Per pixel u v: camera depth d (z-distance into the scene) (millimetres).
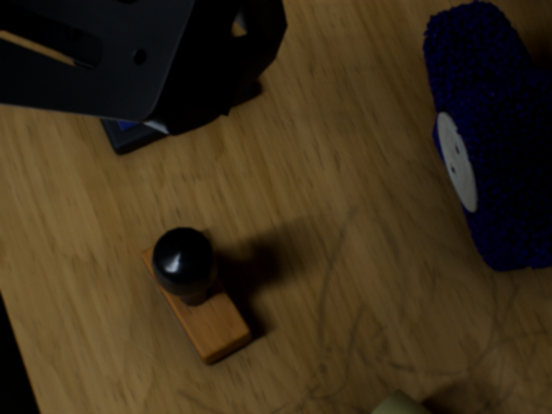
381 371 627
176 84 280
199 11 278
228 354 632
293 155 665
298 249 648
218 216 656
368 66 680
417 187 657
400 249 646
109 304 643
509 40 601
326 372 628
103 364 633
